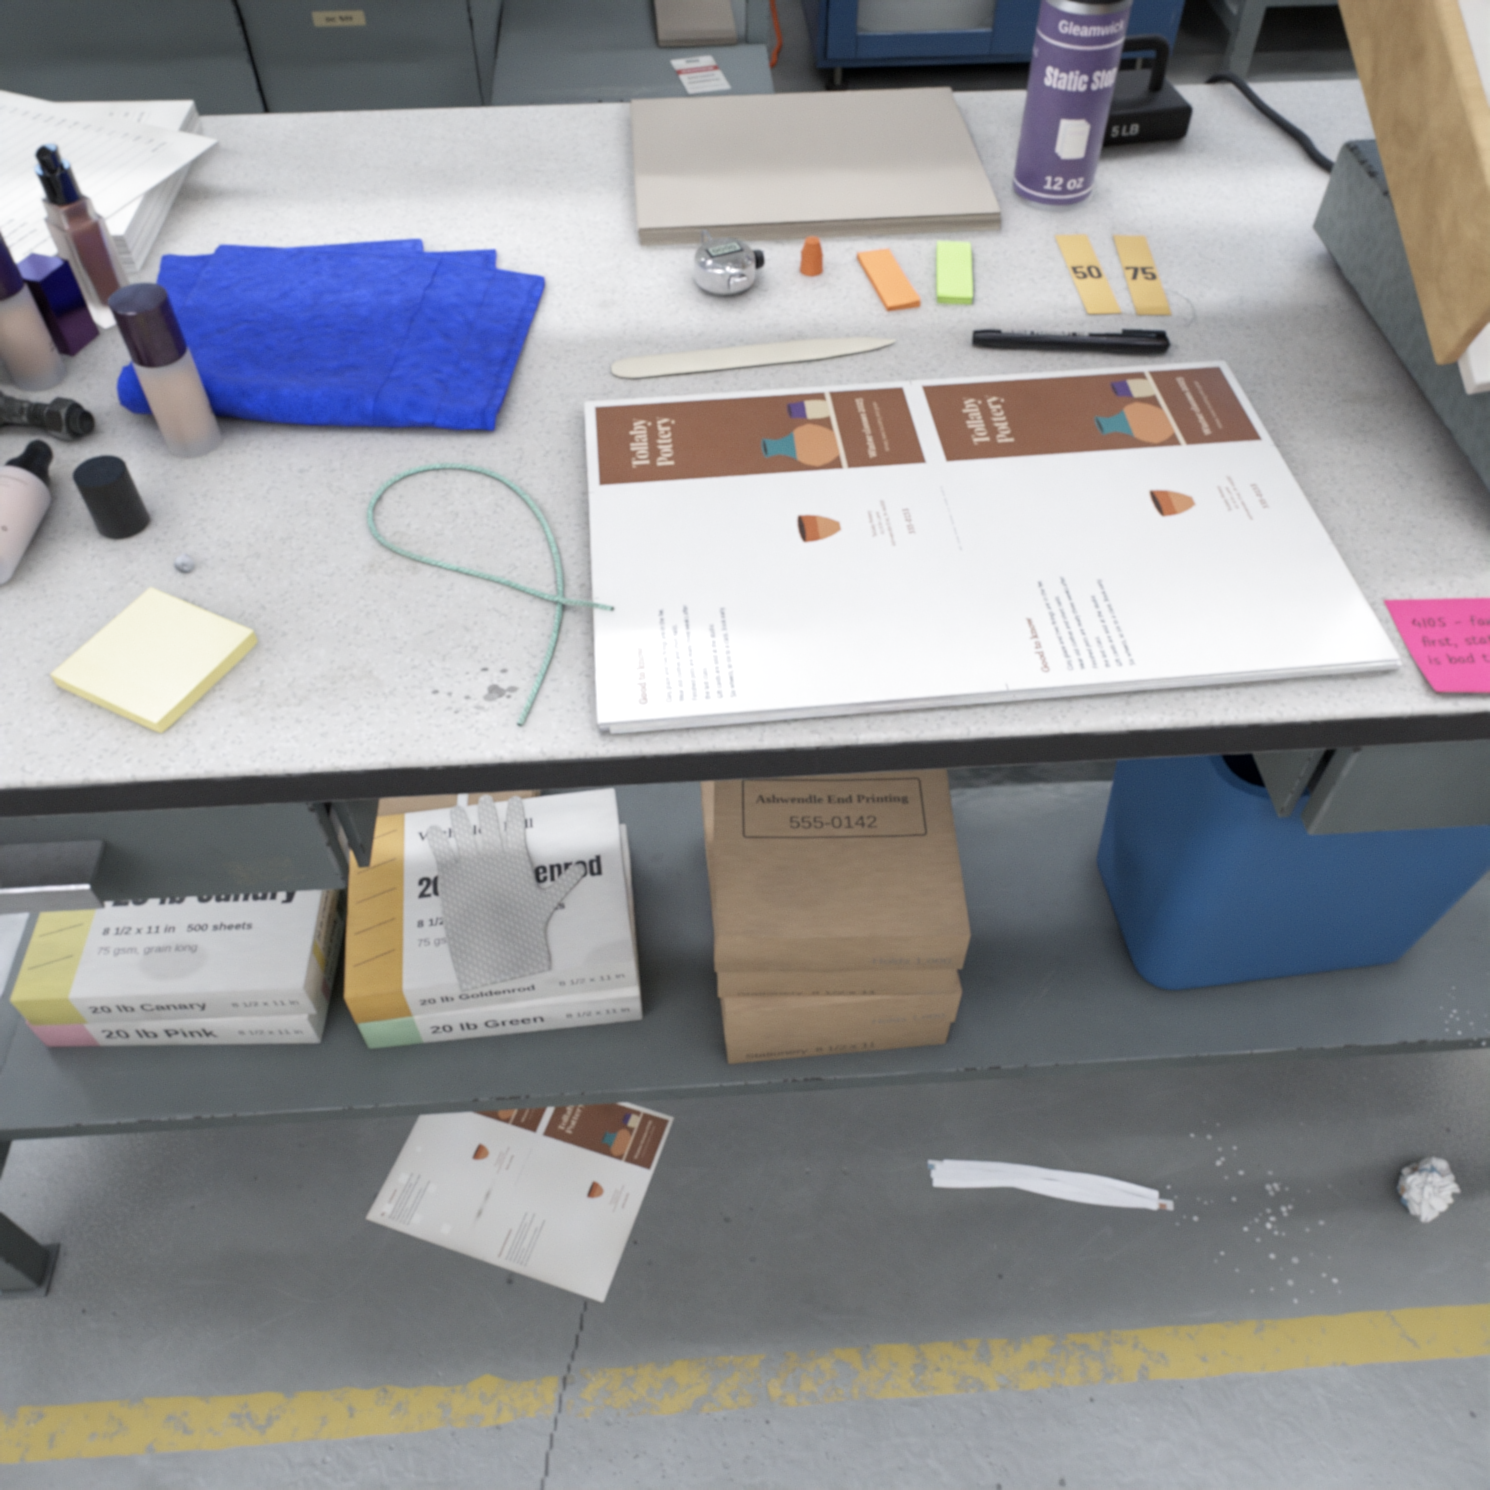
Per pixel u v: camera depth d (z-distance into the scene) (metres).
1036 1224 1.420
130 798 0.680
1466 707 0.698
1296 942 1.314
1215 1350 1.337
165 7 2.264
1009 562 0.751
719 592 0.736
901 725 0.689
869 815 1.249
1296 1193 1.442
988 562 0.751
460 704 0.699
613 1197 1.439
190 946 1.292
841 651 0.706
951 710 0.696
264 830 0.775
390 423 0.842
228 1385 1.318
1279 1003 1.367
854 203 1.012
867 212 1.003
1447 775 0.811
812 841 1.229
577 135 1.113
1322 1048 1.336
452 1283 1.382
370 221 1.022
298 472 0.824
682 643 0.710
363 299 0.921
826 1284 1.380
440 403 0.846
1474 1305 1.365
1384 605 0.746
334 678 0.711
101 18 2.271
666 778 0.697
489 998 1.295
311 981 1.288
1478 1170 1.458
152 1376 1.324
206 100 2.388
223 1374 1.325
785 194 1.021
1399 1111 1.502
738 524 0.773
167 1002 1.270
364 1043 1.340
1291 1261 1.395
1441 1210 1.398
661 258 0.986
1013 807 1.532
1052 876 1.470
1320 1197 1.439
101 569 0.767
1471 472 0.822
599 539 0.765
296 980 1.268
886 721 0.691
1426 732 0.710
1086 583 0.740
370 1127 1.492
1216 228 1.013
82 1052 1.334
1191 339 0.916
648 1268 1.391
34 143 1.039
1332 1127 1.490
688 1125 1.493
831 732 0.686
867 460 0.811
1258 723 0.695
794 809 1.253
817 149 1.068
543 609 0.745
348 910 1.319
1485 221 0.664
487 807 1.397
